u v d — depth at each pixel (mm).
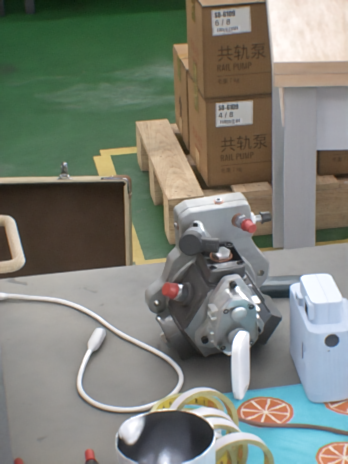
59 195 2505
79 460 1329
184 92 3405
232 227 1482
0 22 5249
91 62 4683
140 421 1170
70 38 4991
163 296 1518
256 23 3048
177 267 1501
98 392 1451
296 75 2106
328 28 2274
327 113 2175
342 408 1401
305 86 2114
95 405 1420
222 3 3020
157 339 1559
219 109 3121
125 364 1507
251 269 1531
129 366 1502
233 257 1500
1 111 4205
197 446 1174
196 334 1470
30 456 1339
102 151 3829
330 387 1399
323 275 1442
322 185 3210
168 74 4517
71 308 1642
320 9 2397
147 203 3454
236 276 1442
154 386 1459
